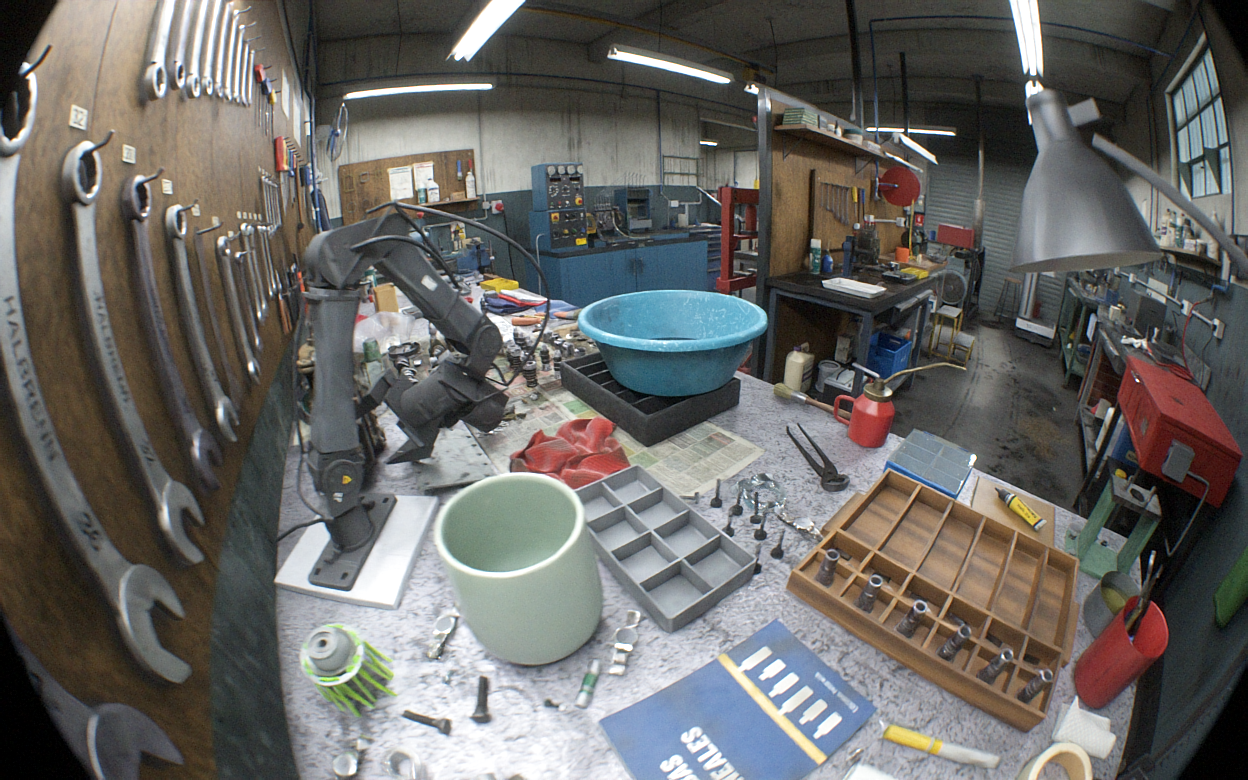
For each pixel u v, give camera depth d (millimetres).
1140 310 1259
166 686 79
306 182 1586
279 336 786
